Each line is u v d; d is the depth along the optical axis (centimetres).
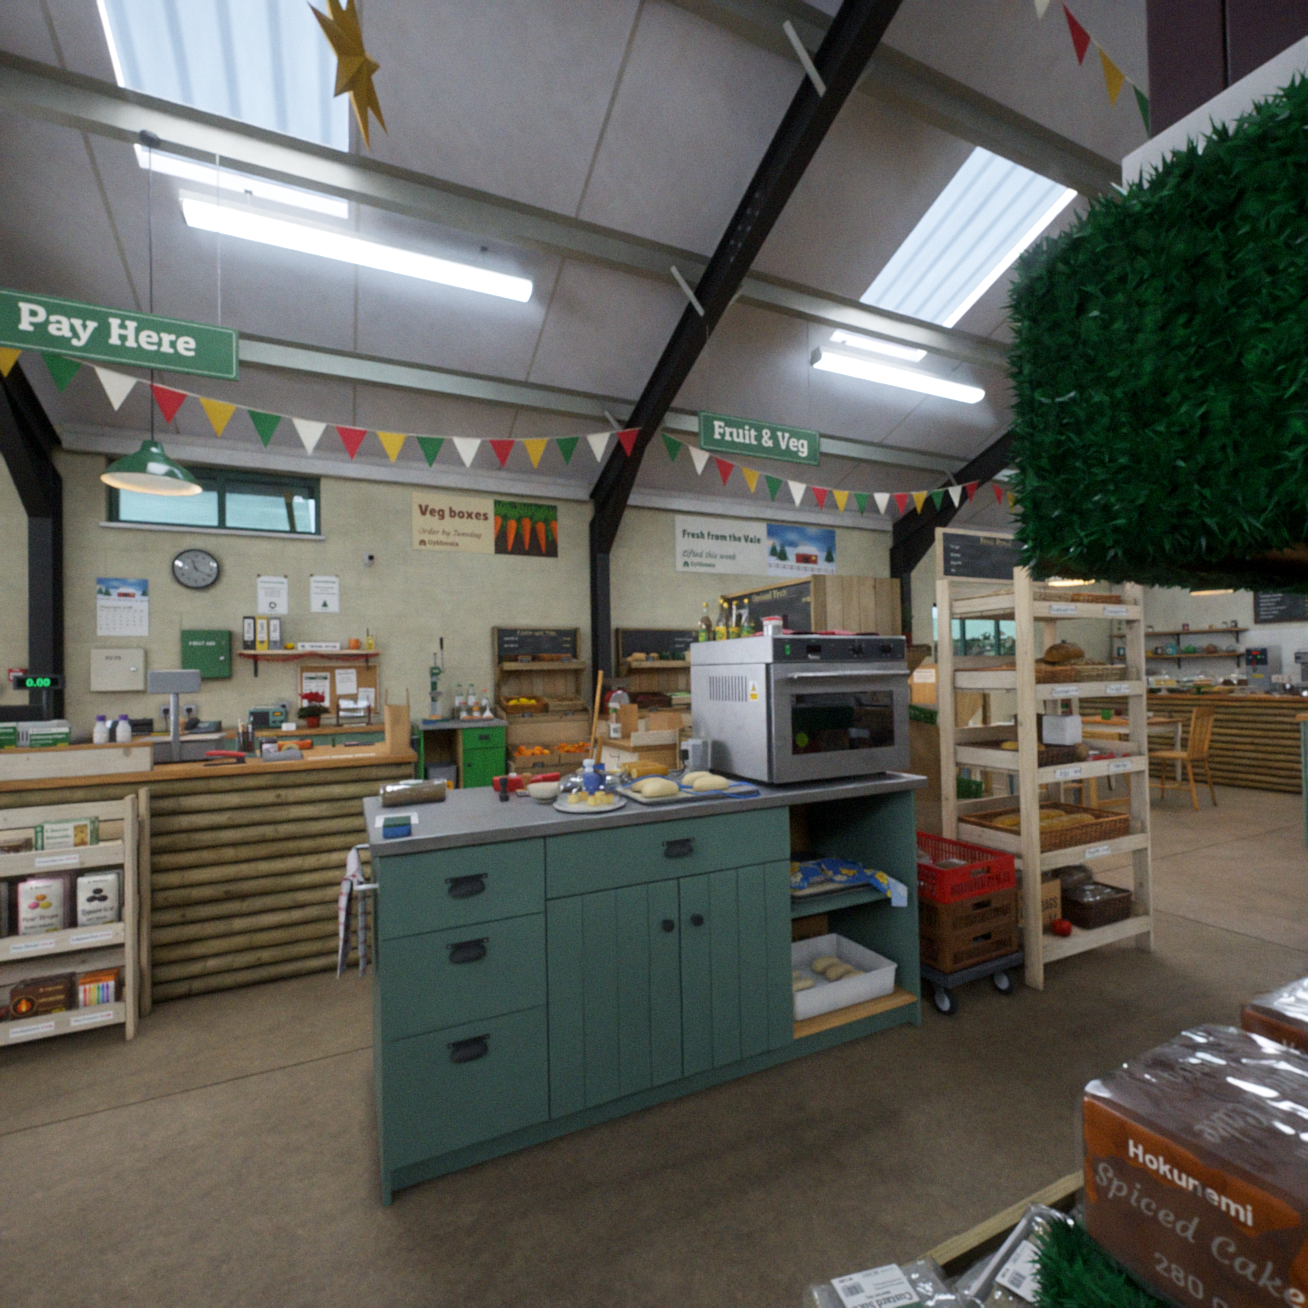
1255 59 23.8
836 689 224.0
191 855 267.0
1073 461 25.7
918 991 234.4
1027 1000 250.6
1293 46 22.3
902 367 549.9
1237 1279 22.2
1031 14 343.4
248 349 436.9
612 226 409.2
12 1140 184.5
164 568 496.8
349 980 278.6
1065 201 450.9
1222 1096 26.0
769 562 732.4
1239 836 480.3
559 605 628.3
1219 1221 22.6
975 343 557.1
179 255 380.0
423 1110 161.1
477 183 372.3
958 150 403.2
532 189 380.5
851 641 227.3
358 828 293.8
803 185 406.4
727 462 559.8
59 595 469.1
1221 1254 22.5
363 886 162.6
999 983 257.1
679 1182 164.4
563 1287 136.8
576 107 346.2
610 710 424.0
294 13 299.6
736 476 676.9
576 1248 146.1
